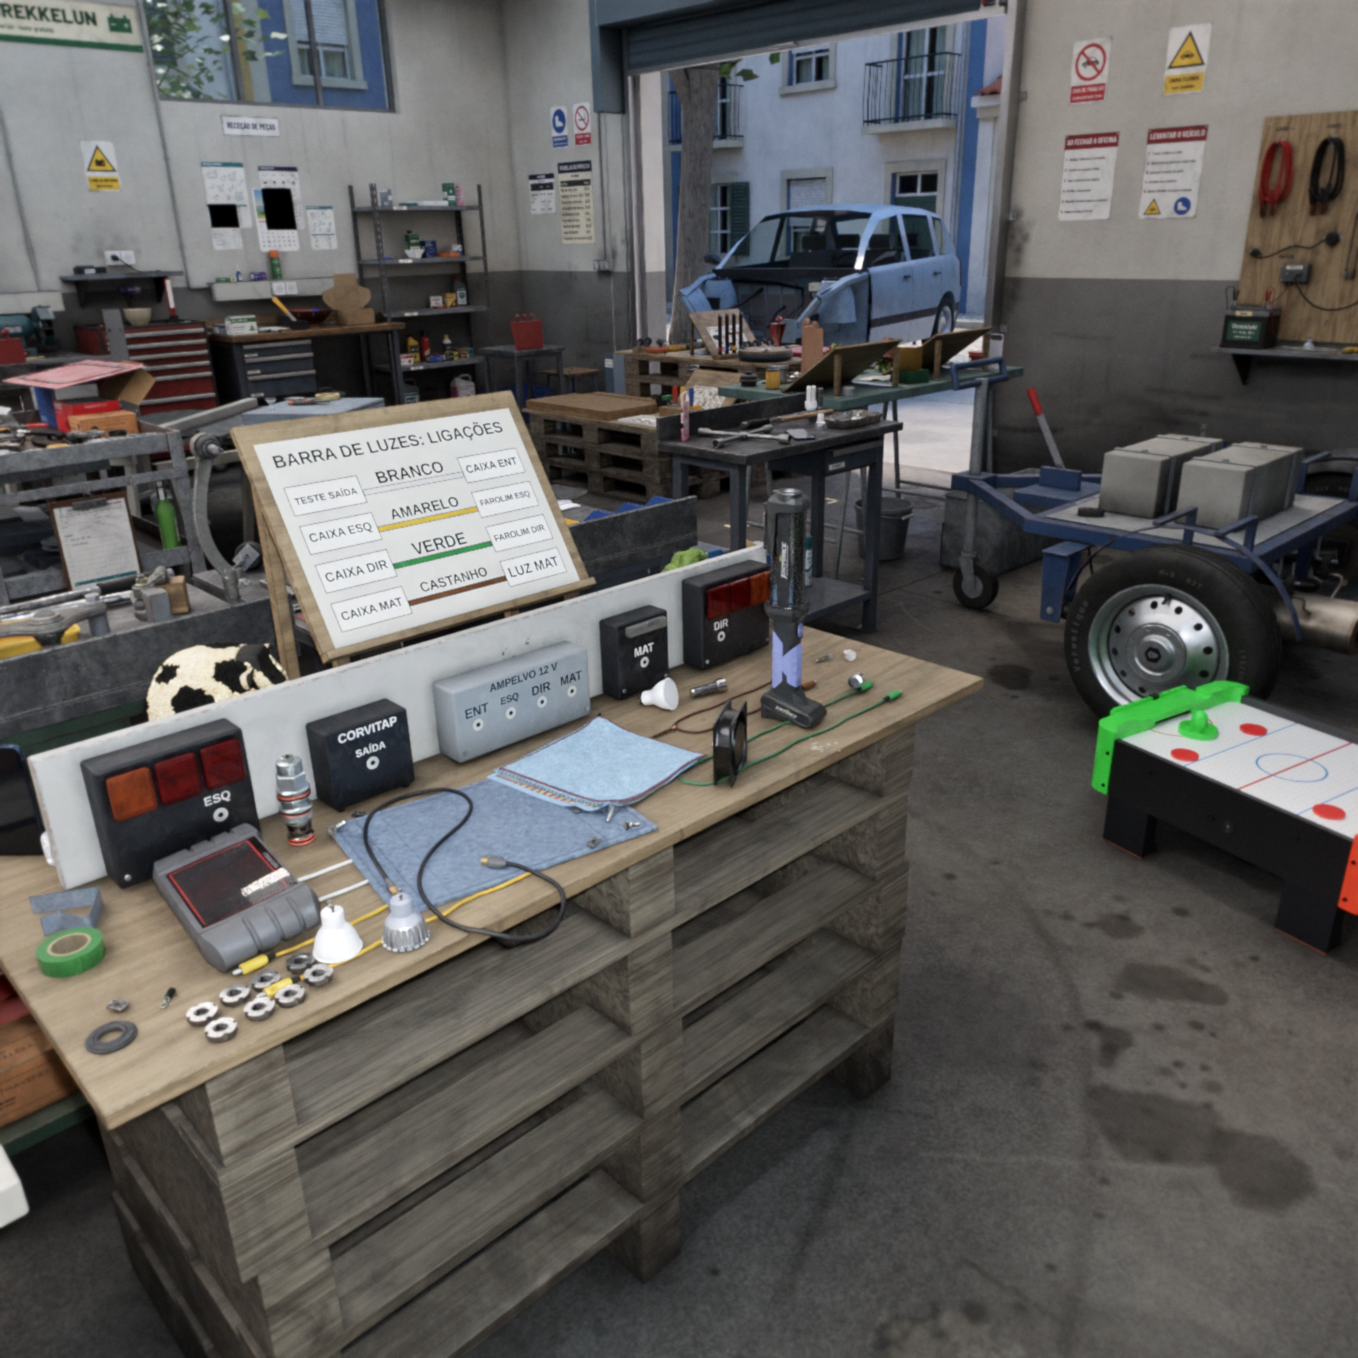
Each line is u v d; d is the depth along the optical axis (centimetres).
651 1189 165.7
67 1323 166.8
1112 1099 204.6
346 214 837.5
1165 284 577.0
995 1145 195.0
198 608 201.3
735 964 167.8
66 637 179.5
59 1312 168.6
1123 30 558.2
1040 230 616.7
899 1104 204.6
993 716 364.2
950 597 480.8
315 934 120.2
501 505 171.5
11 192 689.2
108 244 733.2
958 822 300.3
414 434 166.0
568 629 171.2
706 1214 182.7
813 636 204.0
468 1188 149.3
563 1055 150.1
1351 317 519.6
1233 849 257.2
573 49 836.4
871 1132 198.5
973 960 244.0
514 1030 178.7
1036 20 587.4
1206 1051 215.8
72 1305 169.7
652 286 853.5
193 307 779.6
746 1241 177.7
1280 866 247.7
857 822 179.2
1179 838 290.1
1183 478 365.1
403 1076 126.3
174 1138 123.0
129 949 118.4
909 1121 200.7
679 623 188.0
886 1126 199.7
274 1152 116.6
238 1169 114.1
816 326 494.9
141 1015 108.2
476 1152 175.6
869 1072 204.1
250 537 453.0
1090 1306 165.8
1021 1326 163.0
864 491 486.4
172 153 745.6
